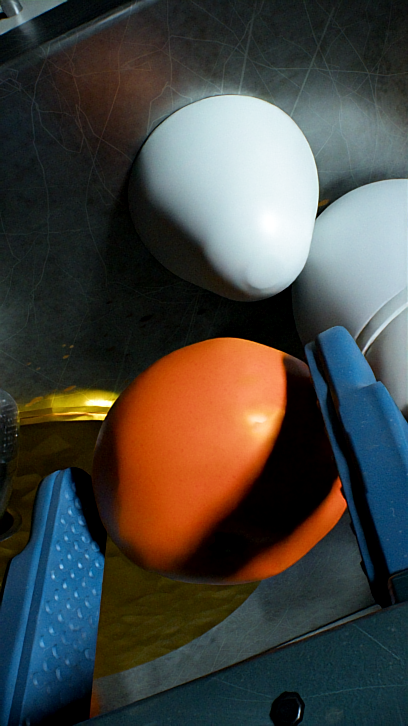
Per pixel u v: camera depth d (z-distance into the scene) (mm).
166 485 155
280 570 176
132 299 284
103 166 243
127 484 160
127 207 256
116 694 529
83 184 246
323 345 155
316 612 514
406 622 85
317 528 166
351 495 121
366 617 89
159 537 161
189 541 161
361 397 136
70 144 235
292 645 92
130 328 294
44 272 266
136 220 249
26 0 296
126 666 484
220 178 218
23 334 284
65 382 306
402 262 219
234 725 88
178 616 454
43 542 164
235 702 91
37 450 320
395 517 112
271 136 227
